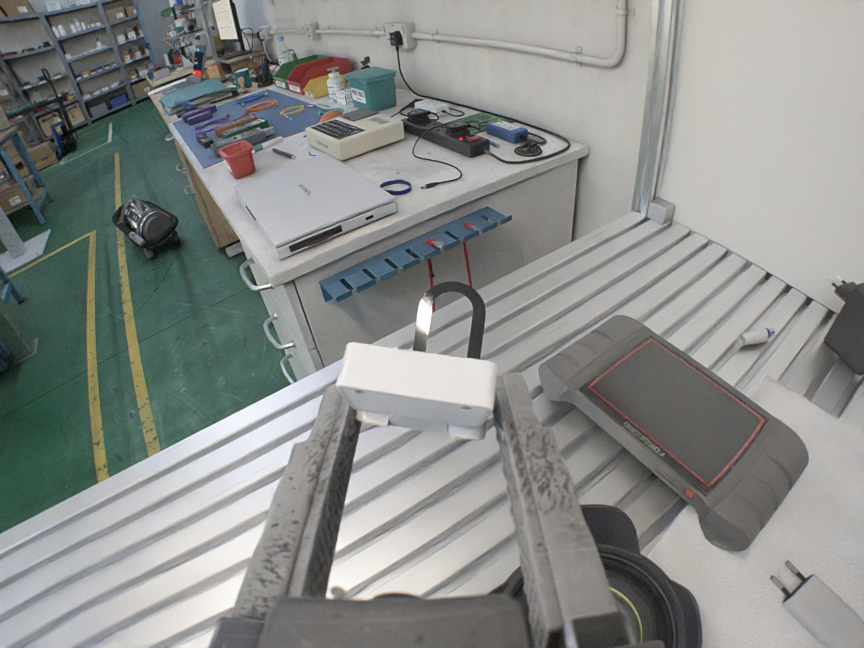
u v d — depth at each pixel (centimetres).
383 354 13.1
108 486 38.2
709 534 27.8
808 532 27.5
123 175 370.2
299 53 222.7
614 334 41.6
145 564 32.2
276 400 45.0
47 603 29.3
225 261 222.8
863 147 35.6
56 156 498.3
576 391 37.5
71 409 155.5
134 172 369.3
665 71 49.1
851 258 40.7
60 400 159.8
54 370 174.6
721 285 51.4
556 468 11.2
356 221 81.3
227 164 109.0
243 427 42.9
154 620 28.5
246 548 33.4
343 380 12.7
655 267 54.6
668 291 51.0
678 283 51.9
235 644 6.9
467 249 99.1
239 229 88.5
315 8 183.8
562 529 9.4
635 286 52.3
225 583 31.1
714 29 42.9
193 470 39.3
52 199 365.0
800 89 38.2
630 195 100.2
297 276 77.2
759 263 52.4
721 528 26.7
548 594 8.0
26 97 606.7
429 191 90.9
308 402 44.5
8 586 30.5
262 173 110.1
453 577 30.9
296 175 96.8
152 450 138.6
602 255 57.5
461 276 102.5
